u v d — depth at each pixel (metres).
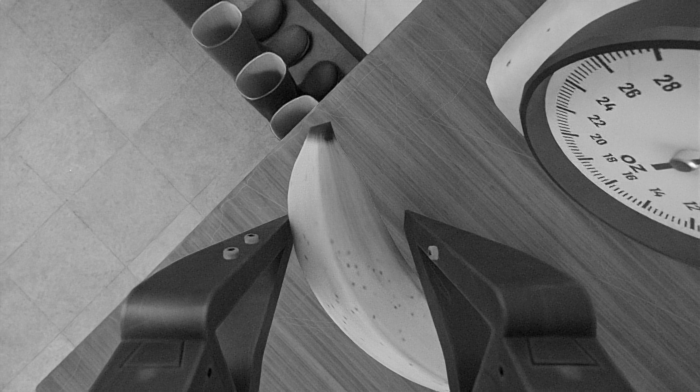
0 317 1.106
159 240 1.101
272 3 1.060
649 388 0.203
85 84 1.122
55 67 1.126
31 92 1.125
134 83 1.118
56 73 1.125
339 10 0.919
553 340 0.068
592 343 0.068
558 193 0.208
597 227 0.207
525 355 0.066
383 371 0.207
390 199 0.210
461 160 0.210
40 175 1.117
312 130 0.117
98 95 1.120
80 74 1.123
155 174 1.108
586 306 0.068
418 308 0.135
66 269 1.105
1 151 1.122
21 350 1.101
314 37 1.109
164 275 0.081
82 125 1.118
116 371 0.066
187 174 1.105
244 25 0.770
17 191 1.117
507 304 0.069
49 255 1.108
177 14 0.813
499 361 0.071
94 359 0.212
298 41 1.059
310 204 0.118
